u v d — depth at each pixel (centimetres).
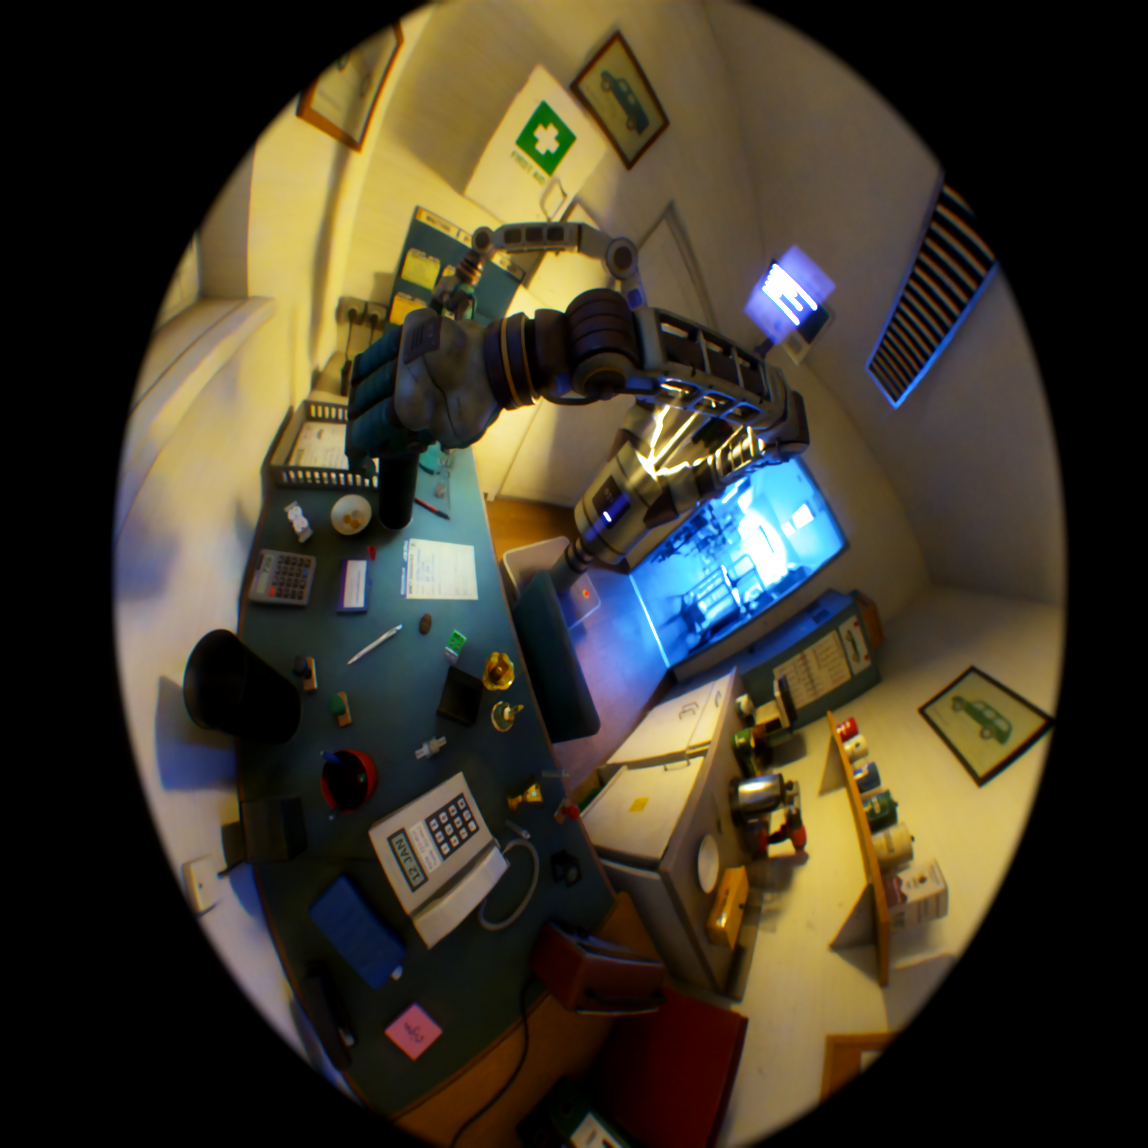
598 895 37.2
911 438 49.3
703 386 20.5
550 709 57.3
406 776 28.8
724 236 70.4
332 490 36.4
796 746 94.6
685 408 25.1
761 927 31.3
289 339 17.3
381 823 19.5
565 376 19.2
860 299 39.4
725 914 30.8
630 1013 12.9
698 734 94.9
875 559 98.7
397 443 24.6
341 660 28.3
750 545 699.2
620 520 95.5
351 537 37.6
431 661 42.2
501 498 185.3
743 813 55.1
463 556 59.0
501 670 47.2
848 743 46.7
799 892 32.3
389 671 34.9
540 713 54.7
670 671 236.0
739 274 91.8
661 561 360.8
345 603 31.7
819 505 236.1
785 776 83.7
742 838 58.0
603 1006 13.5
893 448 67.9
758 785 59.3
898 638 71.0
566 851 39.9
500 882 28.8
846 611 86.6
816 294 32.0
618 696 174.4
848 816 38.5
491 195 34.7
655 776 87.7
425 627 42.4
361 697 28.8
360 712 27.6
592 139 27.1
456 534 60.4
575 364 17.7
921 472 49.5
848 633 85.0
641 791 82.4
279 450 22.8
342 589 32.0
